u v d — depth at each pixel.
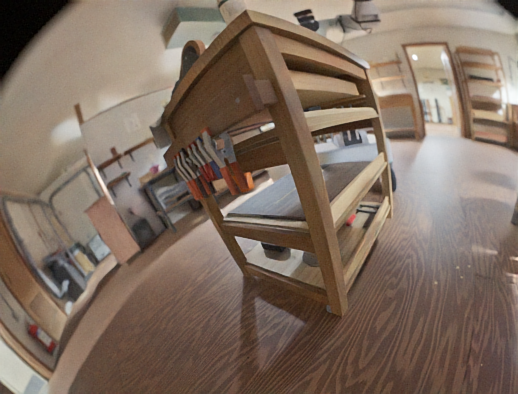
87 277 2.384
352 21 0.376
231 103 0.227
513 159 0.938
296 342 0.544
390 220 0.880
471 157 1.264
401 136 2.993
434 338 0.377
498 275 0.380
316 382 0.419
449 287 0.469
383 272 0.644
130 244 1.789
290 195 0.653
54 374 0.532
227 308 0.762
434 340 0.373
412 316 0.463
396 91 2.385
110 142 1.491
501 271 0.380
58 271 1.491
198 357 0.587
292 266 0.719
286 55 0.228
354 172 0.664
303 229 0.463
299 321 0.606
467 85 1.165
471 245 0.540
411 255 0.651
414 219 0.816
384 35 1.540
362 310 0.555
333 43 0.280
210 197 0.669
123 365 0.604
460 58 0.872
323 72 0.494
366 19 0.328
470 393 0.203
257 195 0.794
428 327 0.411
